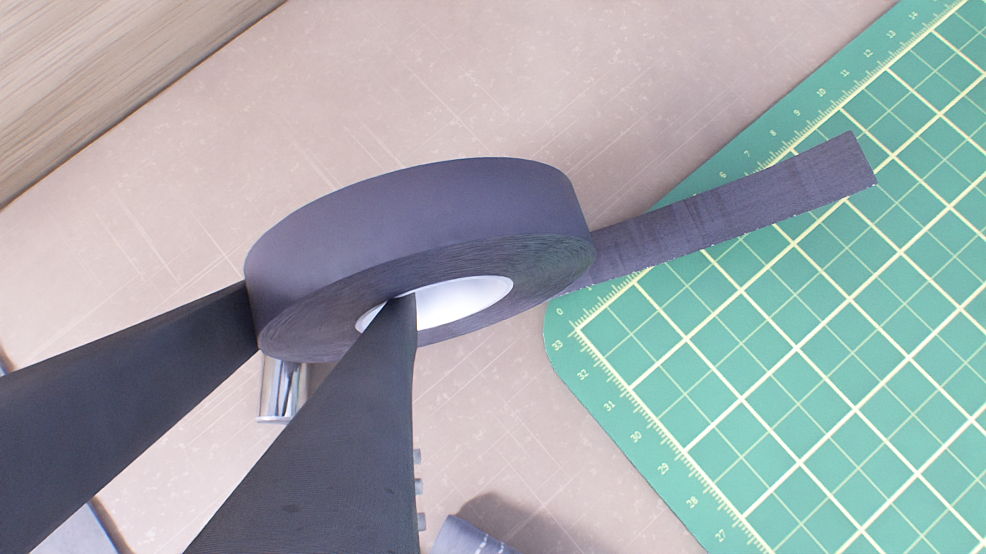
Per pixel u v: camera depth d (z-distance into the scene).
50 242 0.233
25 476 0.098
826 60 0.241
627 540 0.198
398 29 0.252
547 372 0.213
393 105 0.242
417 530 0.080
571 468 0.204
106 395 0.116
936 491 0.195
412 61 0.247
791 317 0.211
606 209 0.228
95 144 0.243
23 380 0.106
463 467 0.206
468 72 0.245
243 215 0.233
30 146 0.231
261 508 0.071
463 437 0.208
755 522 0.195
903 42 0.238
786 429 0.202
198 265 0.228
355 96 0.244
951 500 0.194
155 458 0.210
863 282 0.214
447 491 0.204
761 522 0.195
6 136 0.221
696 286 0.216
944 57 0.236
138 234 0.232
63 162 0.246
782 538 0.193
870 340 0.208
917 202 0.221
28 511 0.099
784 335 0.210
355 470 0.079
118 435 0.119
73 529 0.203
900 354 0.207
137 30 0.226
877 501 0.195
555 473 0.204
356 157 0.237
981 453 0.197
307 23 0.254
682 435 0.203
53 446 0.103
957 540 0.191
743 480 0.198
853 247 0.217
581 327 0.213
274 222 0.231
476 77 0.244
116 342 0.125
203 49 0.252
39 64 0.210
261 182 0.236
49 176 0.241
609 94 0.240
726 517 0.196
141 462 0.210
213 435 0.212
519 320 0.218
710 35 0.245
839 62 0.237
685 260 0.218
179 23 0.235
